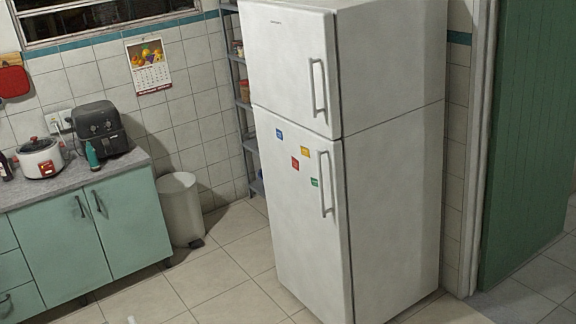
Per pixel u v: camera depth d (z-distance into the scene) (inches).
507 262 118.02
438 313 111.39
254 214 156.17
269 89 95.42
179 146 146.95
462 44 90.67
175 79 139.66
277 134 98.51
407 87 88.88
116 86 131.07
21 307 114.31
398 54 85.04
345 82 80.37
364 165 89.03
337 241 92.59
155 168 144.85
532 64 97.39
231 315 117.52
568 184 125.36
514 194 109.48
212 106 148.87
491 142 99.34
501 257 115.27
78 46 122.68
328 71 77.78
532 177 112.17
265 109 100.50
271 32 87.86
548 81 103.22
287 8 81.40
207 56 142.87
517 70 94.80
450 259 112.70
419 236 105.53
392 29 82.44
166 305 122.81
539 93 102.49
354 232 93.30
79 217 115.44
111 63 128.47
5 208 105.05
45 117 122.03
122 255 124.80
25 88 116.95
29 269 112.73
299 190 98.72
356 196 90.44
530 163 109.52
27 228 109.50
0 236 106.77
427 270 111.49
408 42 85.47
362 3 77.34
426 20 86.24
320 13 74.51
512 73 94.07
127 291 129.00
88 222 117.05
